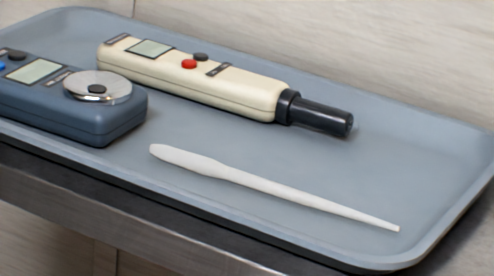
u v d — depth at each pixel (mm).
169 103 769
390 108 765
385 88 789
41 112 703
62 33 851
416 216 666
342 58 798
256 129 747
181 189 631
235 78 758
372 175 707
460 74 758
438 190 698
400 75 780
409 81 779
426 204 681
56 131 704
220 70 767
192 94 766
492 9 732
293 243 609
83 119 691
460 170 725
